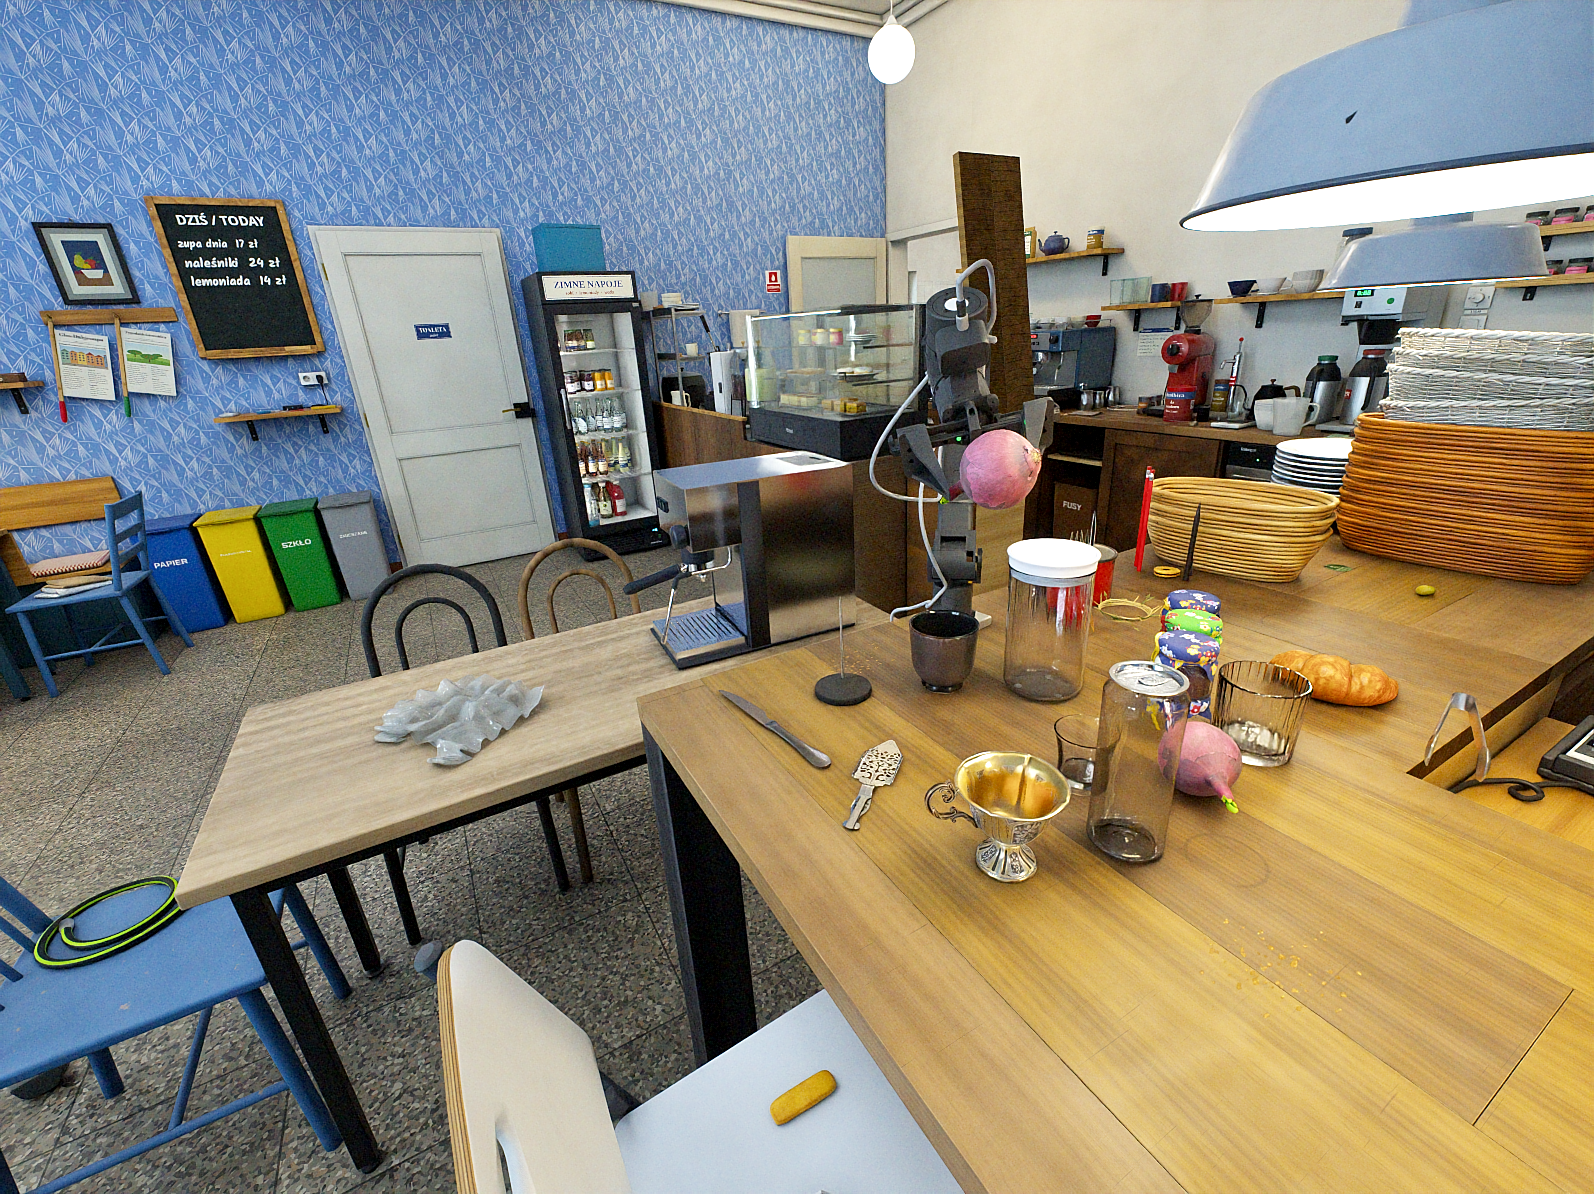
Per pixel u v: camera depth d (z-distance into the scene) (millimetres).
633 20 4398
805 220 5353
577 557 4862
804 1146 626
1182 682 554
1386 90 391
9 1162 1331
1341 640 970
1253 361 3507
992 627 1073
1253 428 3141
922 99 5051
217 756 2662
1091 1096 423
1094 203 4065
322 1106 1295
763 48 4834
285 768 1227
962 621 908
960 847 629
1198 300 3450
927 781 722
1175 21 3468
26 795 2485
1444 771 765
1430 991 475
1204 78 3412
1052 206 4313
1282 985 485
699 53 4642
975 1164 393
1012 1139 404
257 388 4004
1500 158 357
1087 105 3967
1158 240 3787
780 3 4715
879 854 626
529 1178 414
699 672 1490
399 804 1112
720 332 5278
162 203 3578
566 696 1421
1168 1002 478
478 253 4307
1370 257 1158
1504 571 1135
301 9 3639
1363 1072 428
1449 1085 418
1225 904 554
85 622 3621
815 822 672
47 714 3064
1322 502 1169
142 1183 1284
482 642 3552
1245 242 3417
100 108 3392
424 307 4258
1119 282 4040
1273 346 3412
